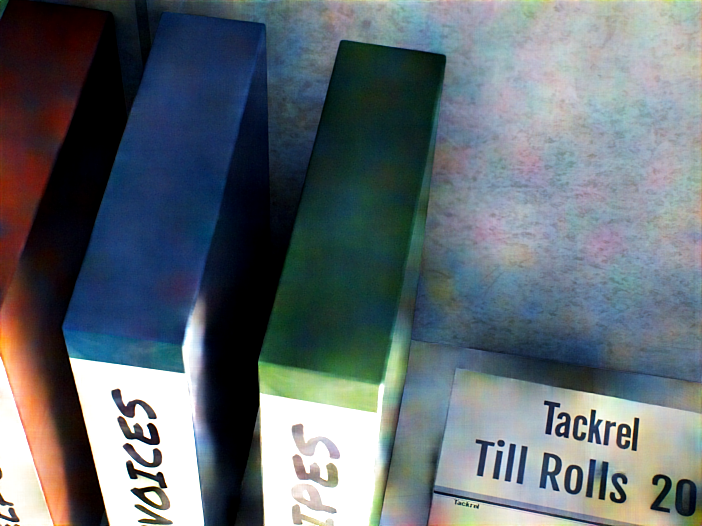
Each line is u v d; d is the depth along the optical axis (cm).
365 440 63.4
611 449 82.2
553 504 80.0
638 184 80.3
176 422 65.9
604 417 83.5
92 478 83.4
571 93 75.3
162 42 71.0
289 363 59.8
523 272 88.7
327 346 60.4
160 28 71.6
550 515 79.9
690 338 91.6
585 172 80.2
